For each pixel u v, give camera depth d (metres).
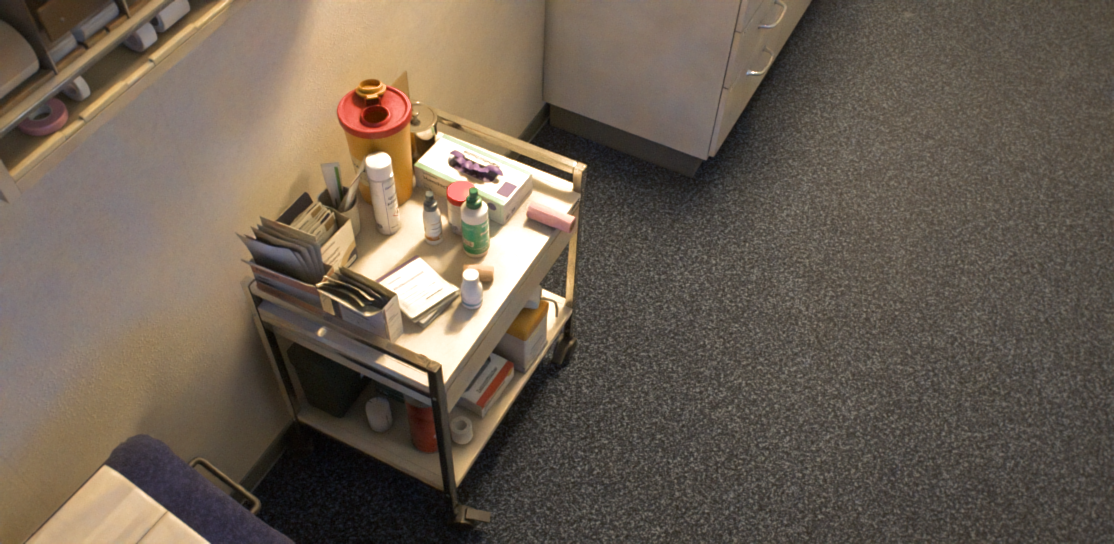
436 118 2.192
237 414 2.277
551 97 3.175
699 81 2.842
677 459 2.550
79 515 1.529
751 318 2.824
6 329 1.536
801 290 2.889
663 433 2.595
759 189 3.126
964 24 3.648
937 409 2.657
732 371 2.715
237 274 2.045
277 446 2.497
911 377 2.717
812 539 2.427
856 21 3.644
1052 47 3.579
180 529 1.572
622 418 2.619
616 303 2.846
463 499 2.470
